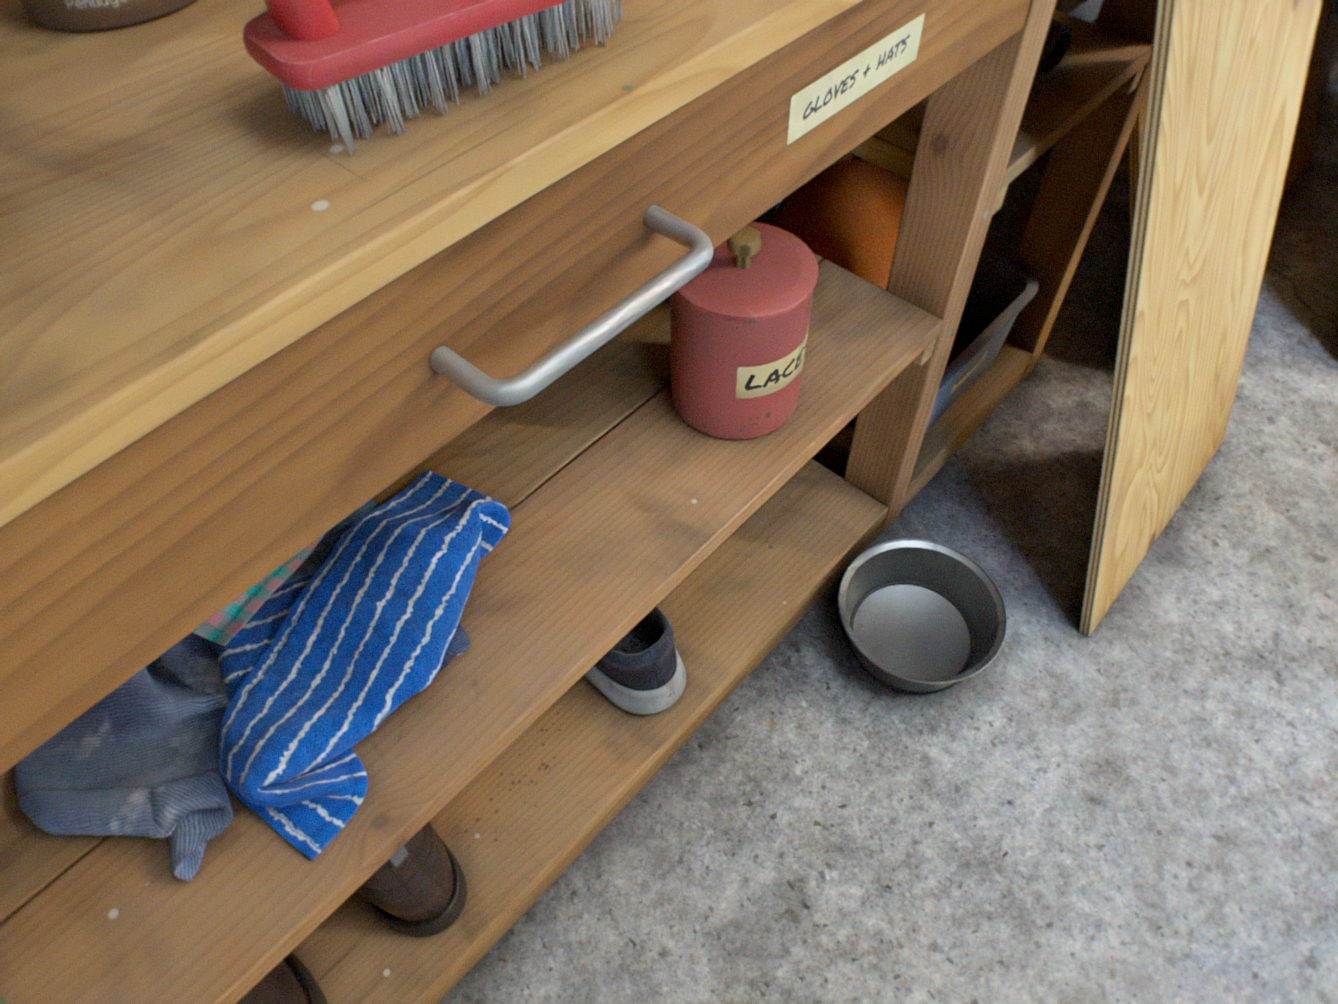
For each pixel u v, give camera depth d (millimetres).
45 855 538
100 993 492
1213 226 797
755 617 950
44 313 277
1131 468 872
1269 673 962
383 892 669
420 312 336
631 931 818
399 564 620
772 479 708
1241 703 941
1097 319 1301
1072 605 1016
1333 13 1489
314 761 550
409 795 561
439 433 381
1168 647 983
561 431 740
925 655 976
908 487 1055
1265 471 1129
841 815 879
